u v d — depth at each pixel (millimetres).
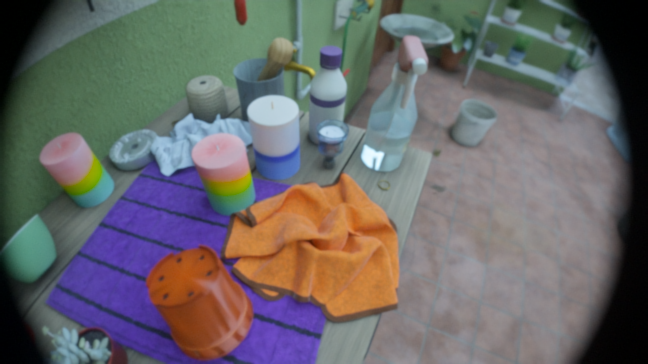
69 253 359
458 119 1794
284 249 341
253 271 347
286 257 341
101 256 354
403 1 2371
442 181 1625
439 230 1406
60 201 416
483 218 1460
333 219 350
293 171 461
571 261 1288
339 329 315
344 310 324
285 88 1050
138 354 286
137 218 397
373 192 448
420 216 1460
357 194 416
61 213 401
